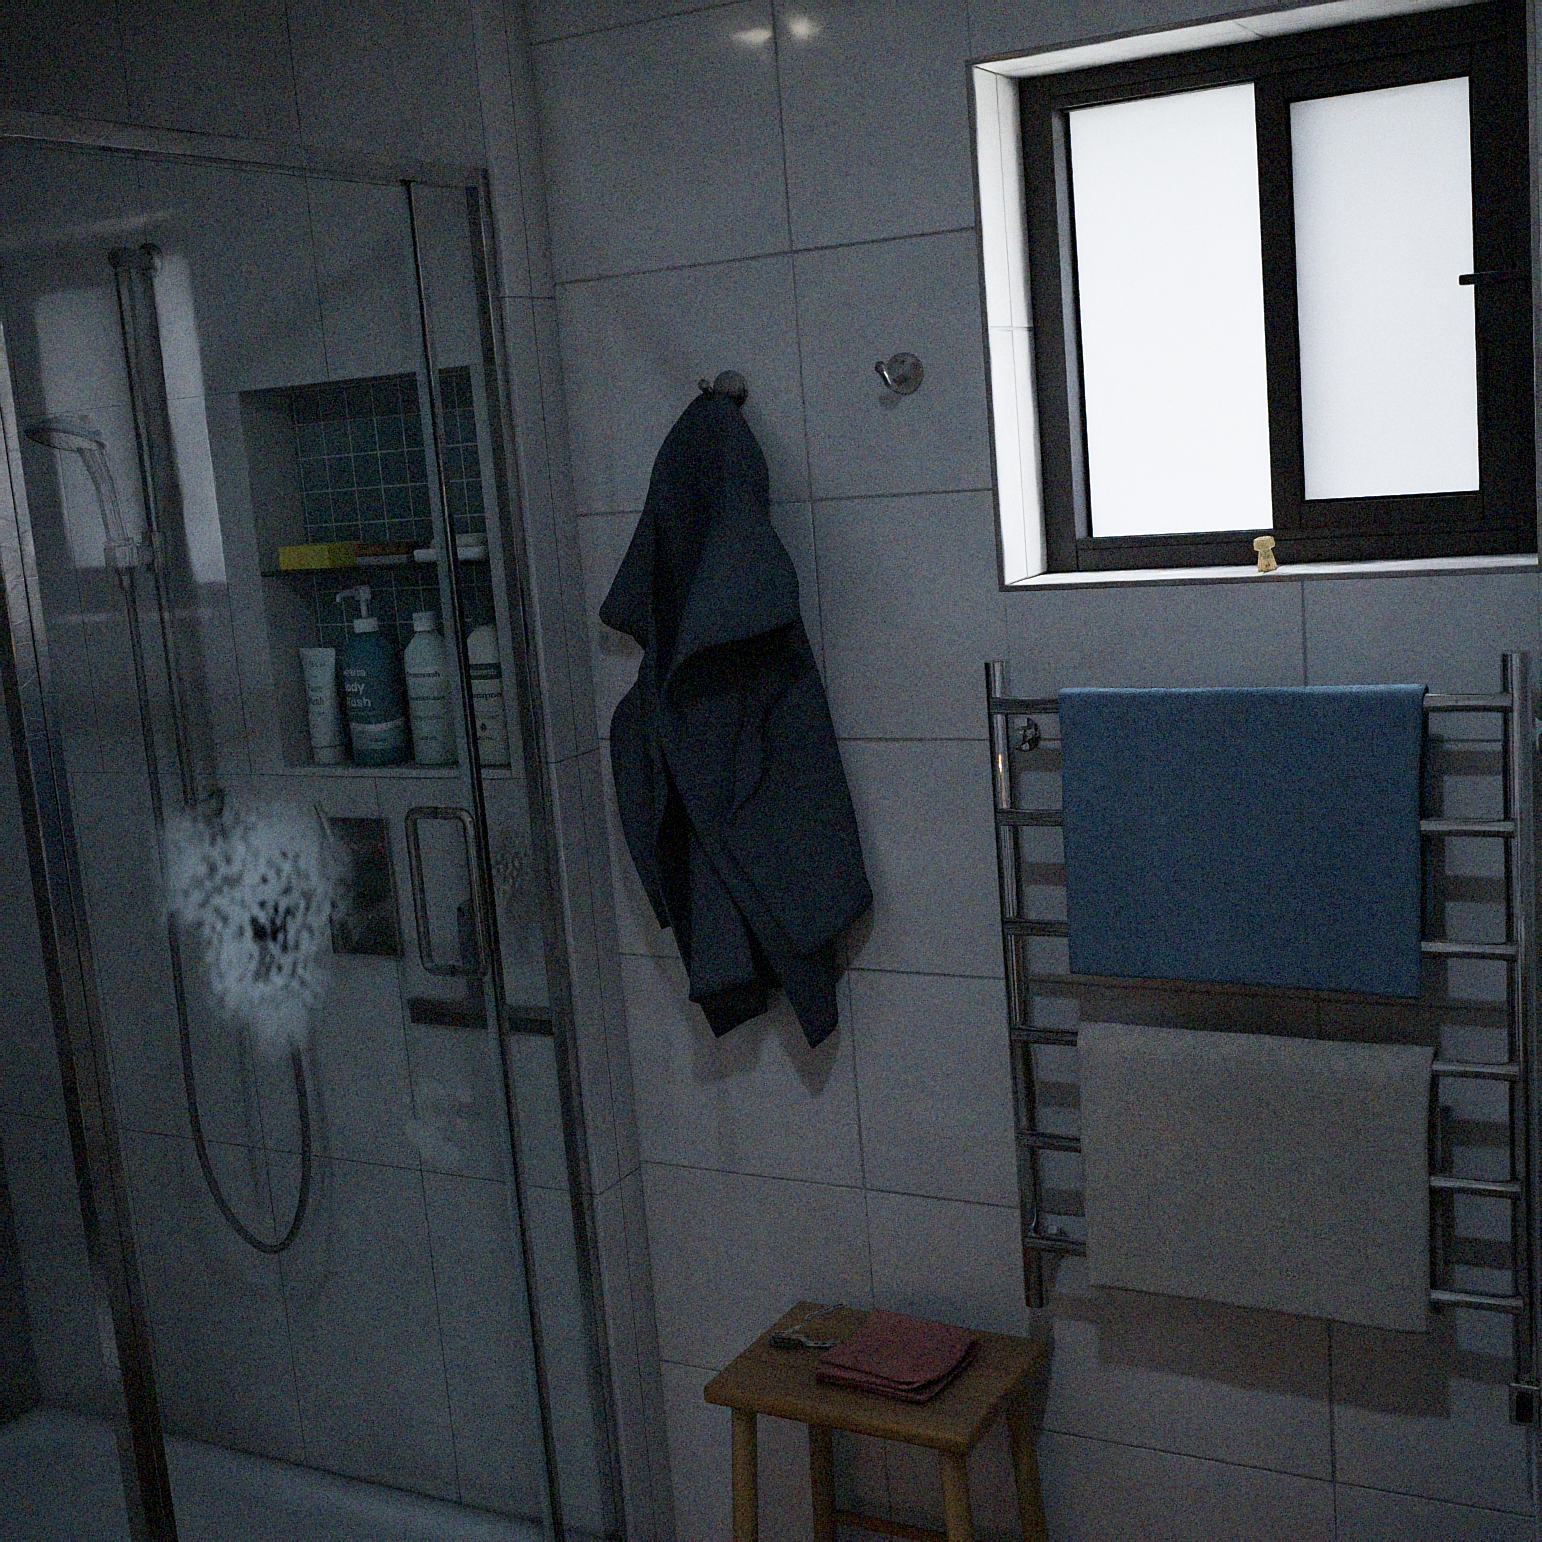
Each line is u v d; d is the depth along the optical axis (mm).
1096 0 2154
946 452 2337
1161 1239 2258
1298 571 2205
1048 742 2344
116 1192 1926
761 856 2419
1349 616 2147
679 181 2441
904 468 2367
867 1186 2581
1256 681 2209
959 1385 2358
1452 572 2085
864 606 2427
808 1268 2651
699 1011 2658
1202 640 2230
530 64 2503
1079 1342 2473
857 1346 2431
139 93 2689
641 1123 2740
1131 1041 2239
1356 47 2175
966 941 2445
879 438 2375
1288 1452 2364
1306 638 2174
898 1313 2486
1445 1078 2190
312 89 2548
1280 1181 2179
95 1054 1902
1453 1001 2170
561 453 2570
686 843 2515
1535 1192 2080
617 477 2564
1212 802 2144
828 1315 2574
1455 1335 2238
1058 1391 2500
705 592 2323
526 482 2502
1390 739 2040
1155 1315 2415
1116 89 2310
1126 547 2408
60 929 1858
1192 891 2173
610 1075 2683
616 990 2695
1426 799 2065
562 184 2522
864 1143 2571
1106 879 2218
